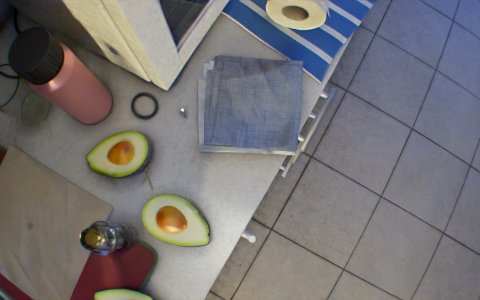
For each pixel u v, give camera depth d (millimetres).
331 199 1322
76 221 515
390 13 1475
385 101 1395
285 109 541
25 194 522
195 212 493
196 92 558
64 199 521
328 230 1300
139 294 467
